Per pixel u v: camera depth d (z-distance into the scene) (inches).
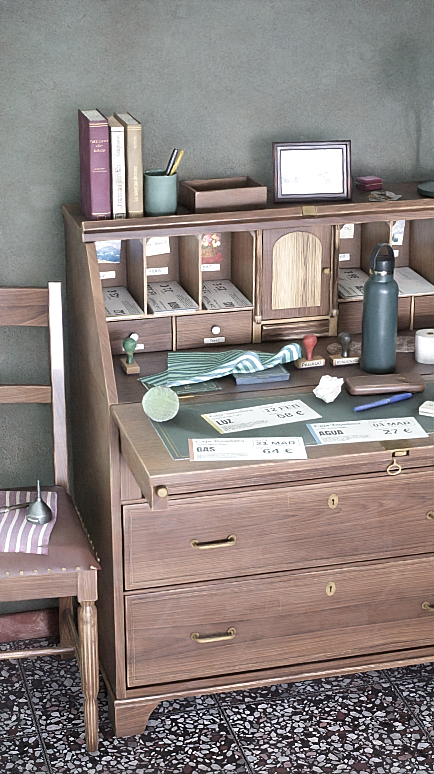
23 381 135.42
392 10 132.38
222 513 123.92
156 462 107.58
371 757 125.84
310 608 129.25
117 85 128.48
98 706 133.04
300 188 130.22
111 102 128.84
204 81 130.28
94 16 126.01
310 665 131.25
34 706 133.06
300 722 130.68
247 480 123.36
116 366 126.01
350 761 125.32
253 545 125.70
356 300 132.45
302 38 131.18
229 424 114.01
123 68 128.11
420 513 128.80
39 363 135.23
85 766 124.71
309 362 125.10
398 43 133.55
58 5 124.96
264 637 129.06
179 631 126.72
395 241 139.12
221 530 124.44
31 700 133.95
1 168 128.38
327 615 129.93
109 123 122.64
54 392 130.45
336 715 131.68
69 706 133.05
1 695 134.72
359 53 132.95
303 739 128.29
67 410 137.46
